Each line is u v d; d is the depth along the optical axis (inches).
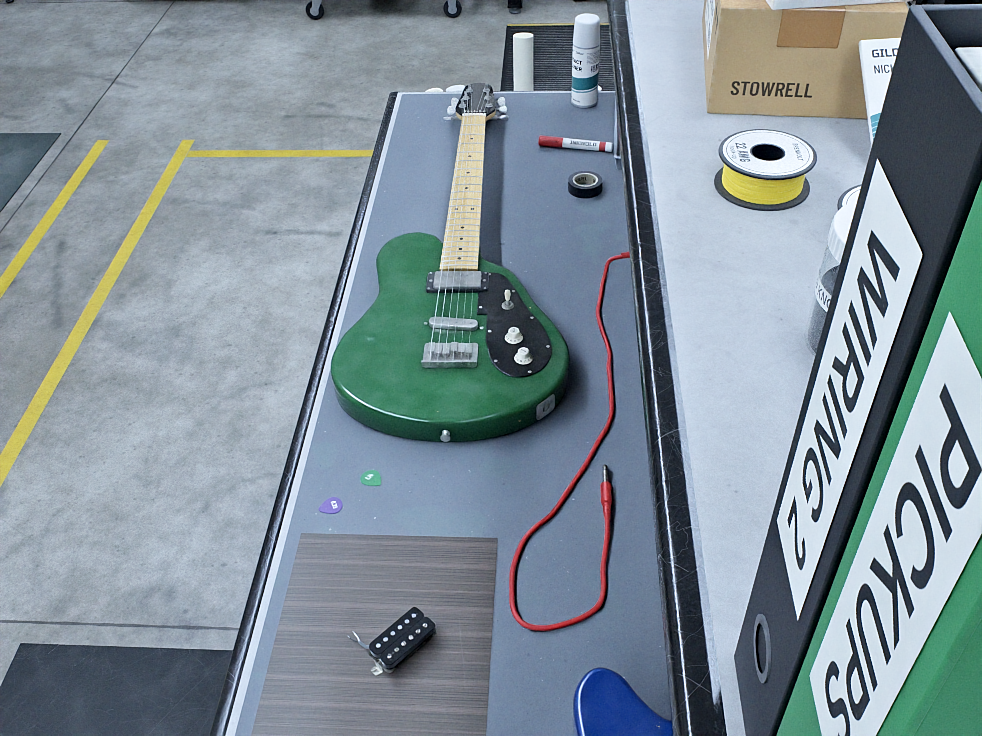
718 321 23.41
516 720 37.41
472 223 59.27
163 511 85.47
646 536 43.72
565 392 50.47
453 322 52.33
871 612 9.61
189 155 132.18
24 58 157.93
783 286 24.33
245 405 95.13
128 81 150.07
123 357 101.21
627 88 32.71
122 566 81.18
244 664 39.76
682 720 16.06
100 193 125.72
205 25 165.14
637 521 44.38
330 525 44.87
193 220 120.13
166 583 79.73
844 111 30.38
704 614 17.39
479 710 37.74
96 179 128.39
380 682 38.79
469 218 59.61
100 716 70.97
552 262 59.46
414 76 147.61
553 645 39.78
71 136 137.52
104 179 128.32
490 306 53.60
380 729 37.31
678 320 23.50
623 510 44.88
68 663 74.34
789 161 26.67
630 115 31.31
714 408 21.23
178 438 92.10
